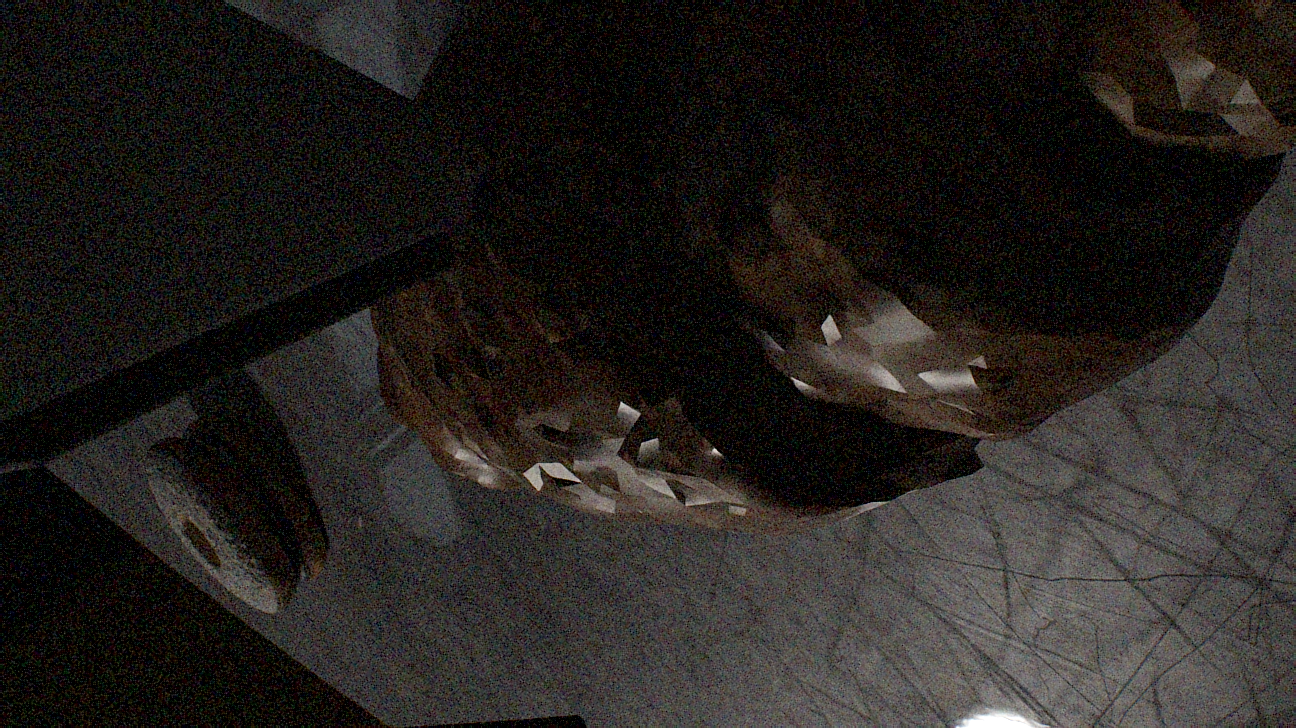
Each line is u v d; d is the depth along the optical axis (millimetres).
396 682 403
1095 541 152
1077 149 88
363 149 55
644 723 282
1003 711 186
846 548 189
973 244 89
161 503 365
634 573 240
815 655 214
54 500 4003
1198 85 79
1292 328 116
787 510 114
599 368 113
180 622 2237
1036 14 84
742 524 121
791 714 232
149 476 360
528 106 113
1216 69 77
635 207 110
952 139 90
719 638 233
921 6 96
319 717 2019
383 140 58
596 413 117
